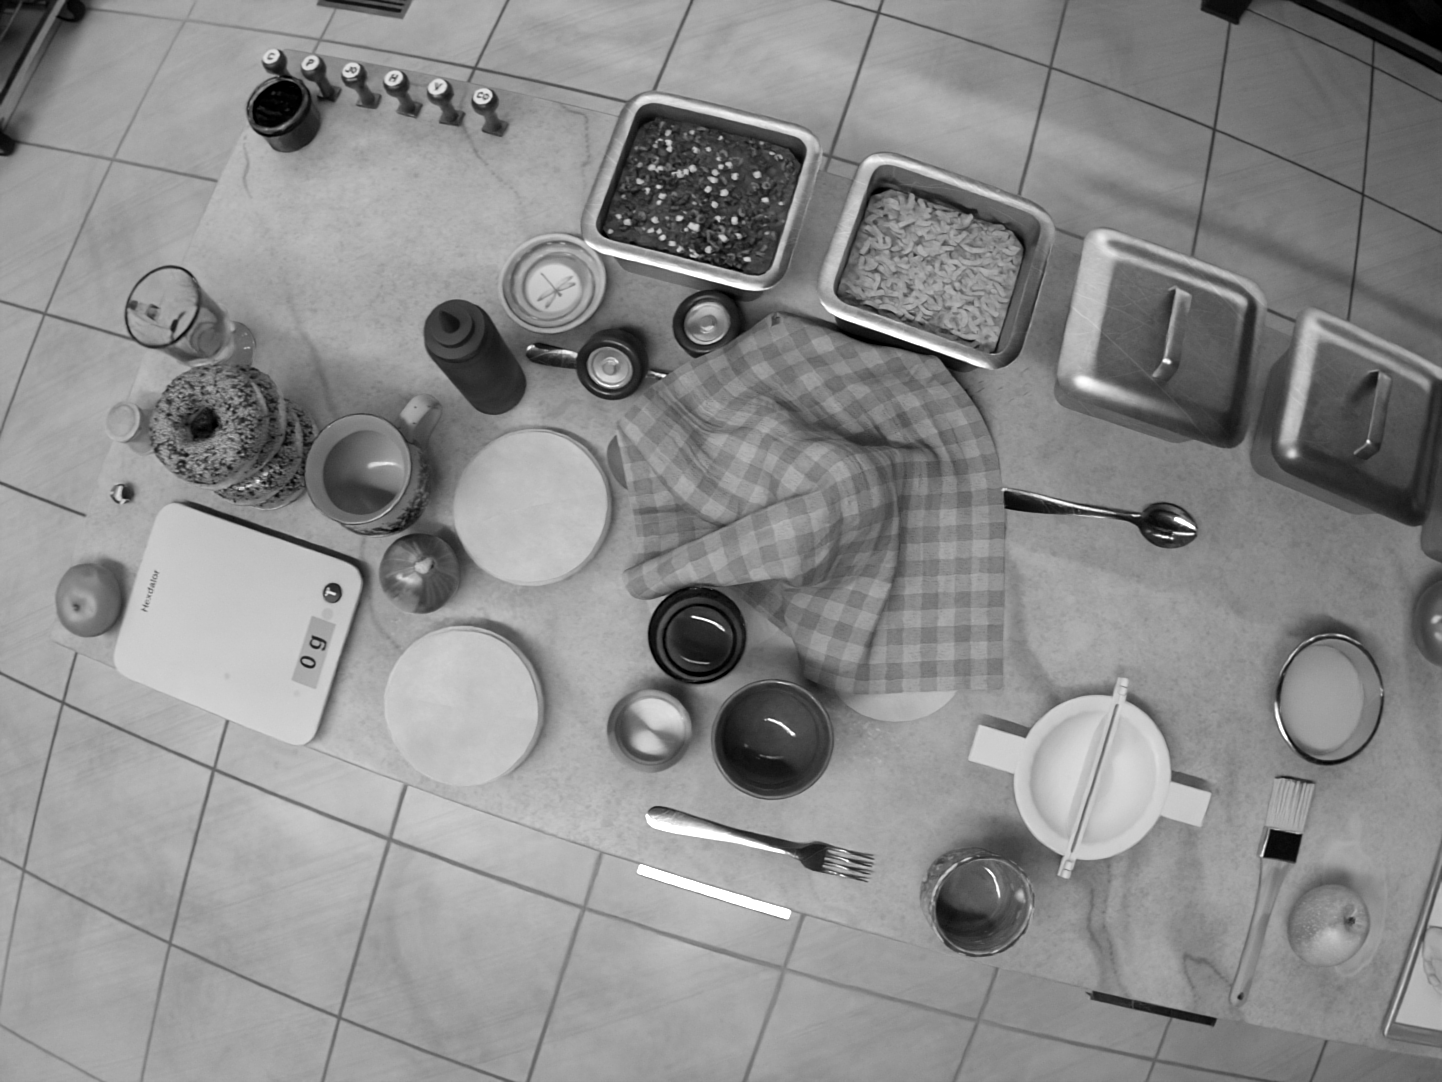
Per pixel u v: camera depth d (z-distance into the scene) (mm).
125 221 1981
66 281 1969
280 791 1864
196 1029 1816
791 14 2016
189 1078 1805
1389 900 959
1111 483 1004
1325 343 912
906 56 2006
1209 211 1972
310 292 1027
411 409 932
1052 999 1821
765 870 969
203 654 972
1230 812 971
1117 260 919
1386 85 2009
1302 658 960
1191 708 982
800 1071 1811
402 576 935
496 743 947
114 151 1999
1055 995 1821
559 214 1033
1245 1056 1803
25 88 2025
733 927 1839
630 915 1841
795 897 966
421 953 1834
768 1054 1814
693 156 952
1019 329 917
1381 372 886
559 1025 1820
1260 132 1992
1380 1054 1797
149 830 1855
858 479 907
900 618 988
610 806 975
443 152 1041
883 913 964
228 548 983
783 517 891
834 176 1036
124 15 2037
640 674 988
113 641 992
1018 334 916
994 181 1977
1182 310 890
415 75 1052
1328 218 1973
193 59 2020
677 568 926
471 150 1041
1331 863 964
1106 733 950
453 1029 1819
